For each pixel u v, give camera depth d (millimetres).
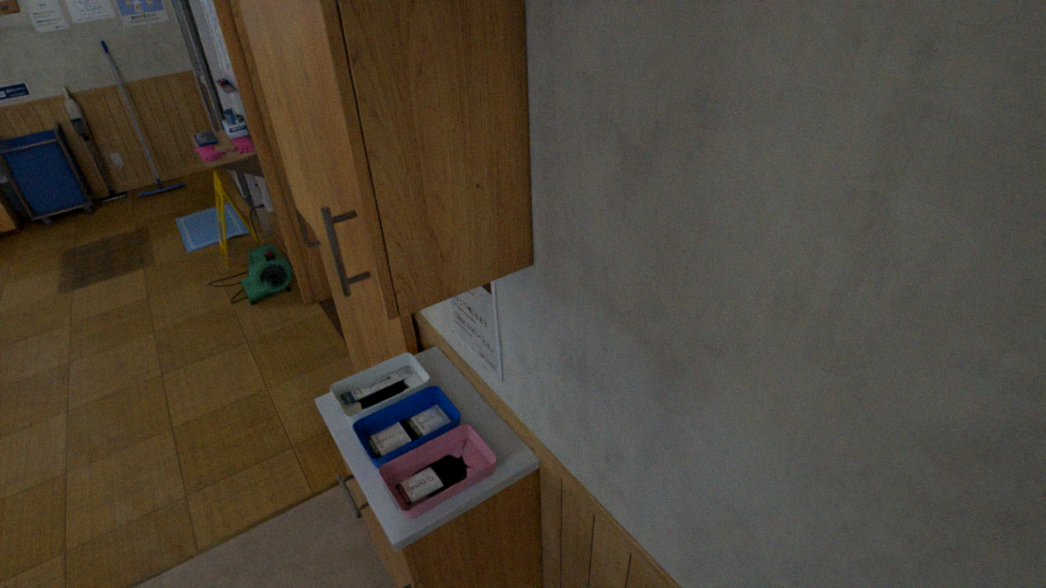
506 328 1089
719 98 499
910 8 347
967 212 363
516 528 1277
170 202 4600
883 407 470
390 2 584
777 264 512
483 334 1191
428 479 1147
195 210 4431
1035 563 401
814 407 534
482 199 782
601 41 595
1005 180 338
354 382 1387
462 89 684
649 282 679
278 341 2950
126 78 4500
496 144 752
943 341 407
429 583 1174
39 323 3178
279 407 2538
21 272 3713
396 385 1397
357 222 732
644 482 861
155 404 2576
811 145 441
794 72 430
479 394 1363
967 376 400
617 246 706
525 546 1346
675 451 761
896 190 398
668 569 896
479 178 762
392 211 708
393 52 612
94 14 4172
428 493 1121
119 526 2026
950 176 364
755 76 460
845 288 462
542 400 1071
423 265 776
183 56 4671
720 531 738
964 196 361
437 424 1271
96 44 4272
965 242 370
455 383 1398
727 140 509
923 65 353
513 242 854
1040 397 362
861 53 383
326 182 804
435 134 692
